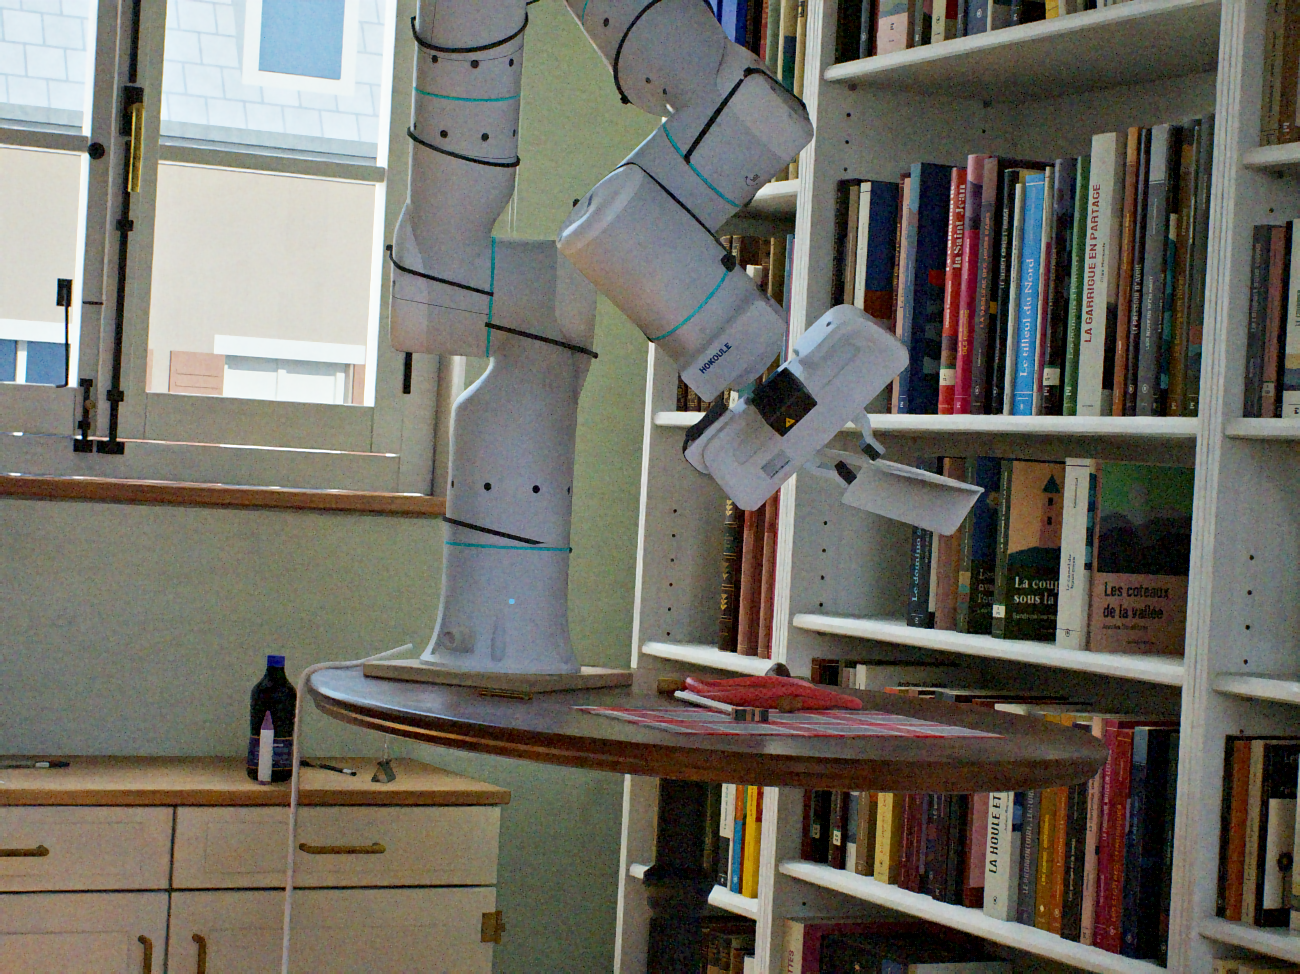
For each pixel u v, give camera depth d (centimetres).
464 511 275.7
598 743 225.7
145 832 357.0
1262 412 257.3
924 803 308.3
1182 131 271.7
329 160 414.3
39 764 371.7
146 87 399.6
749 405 244.3
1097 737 253.4
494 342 276.3
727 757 221.5
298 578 405.8
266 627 403.9
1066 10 287.3
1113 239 281.3
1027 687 333.3
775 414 236.0
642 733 232.2
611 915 429.0
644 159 244.2
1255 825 256.0
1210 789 259.2
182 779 368.6
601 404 425.8
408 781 380.8
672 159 242.6
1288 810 255.3
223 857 361.3
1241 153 258.6
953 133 338.5
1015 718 269.7
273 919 364.7
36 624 389.5
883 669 322.8
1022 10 296.2
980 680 328.5
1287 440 257.9
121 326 397.7
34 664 389.5
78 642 392.1
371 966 370.5
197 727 399.9
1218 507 258.7
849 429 321.3
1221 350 259.0
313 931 366.9
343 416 415.2
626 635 428.8
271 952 364.4
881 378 244.2
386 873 371.3
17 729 388.8
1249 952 261.7
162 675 397.5
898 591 337.0
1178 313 270.5
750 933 352.0
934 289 314.4
